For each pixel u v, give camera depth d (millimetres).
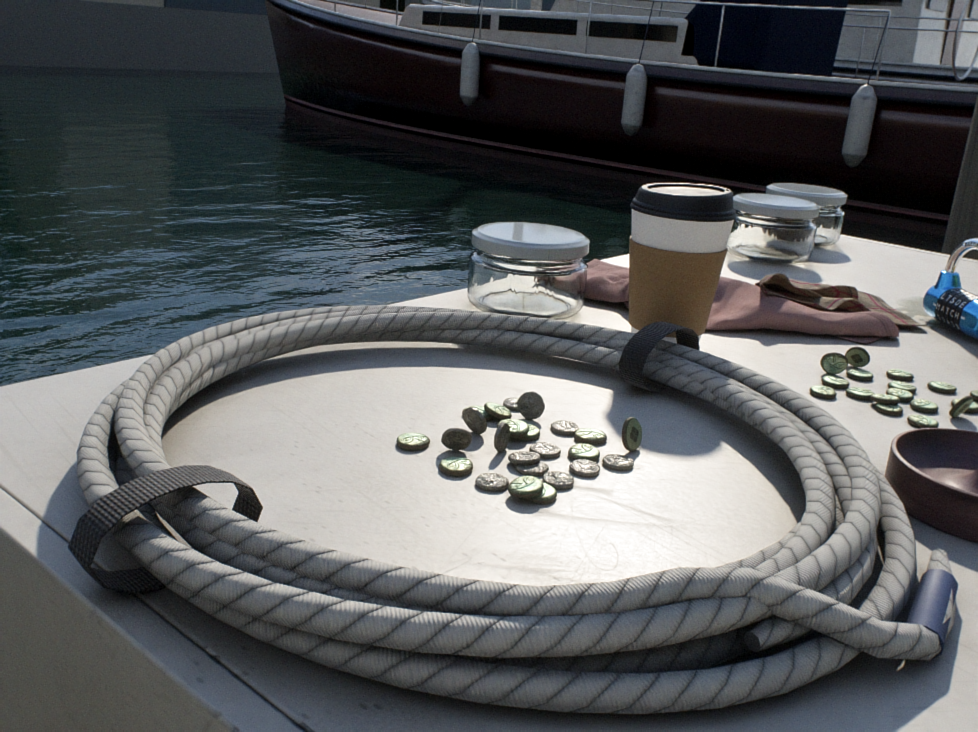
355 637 277
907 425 531
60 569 334
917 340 699
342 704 279
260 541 305
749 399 490
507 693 275
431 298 711
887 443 503
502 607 281
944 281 740
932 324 746
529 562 362
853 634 300
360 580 289
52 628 341
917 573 376
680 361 542
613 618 281
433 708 280
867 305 775
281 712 275
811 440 446
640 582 289
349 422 477
